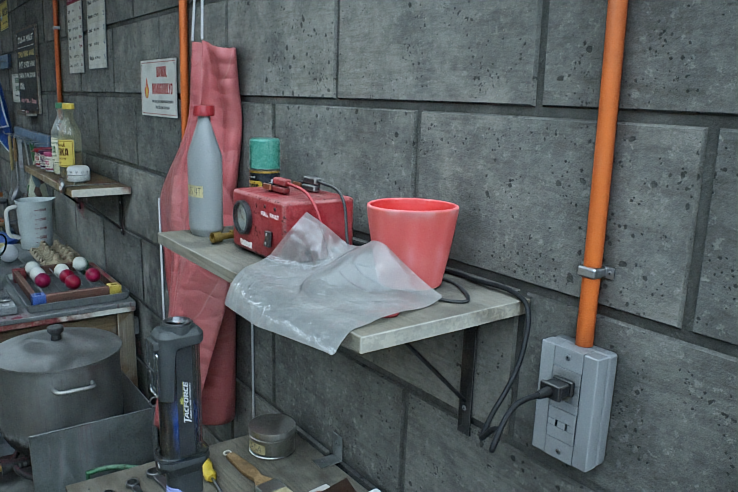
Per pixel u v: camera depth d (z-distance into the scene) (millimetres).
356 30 983
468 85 812
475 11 789
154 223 1808
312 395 1207
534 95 737
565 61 696
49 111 2768
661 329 645
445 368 904
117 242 2125
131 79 1845
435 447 940
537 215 749
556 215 728
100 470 1499
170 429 786
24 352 1573
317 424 1204
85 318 1927
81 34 2214
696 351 613
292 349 1248
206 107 1013
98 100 2137
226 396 1432
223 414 1440
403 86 910
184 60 1484
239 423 1488
